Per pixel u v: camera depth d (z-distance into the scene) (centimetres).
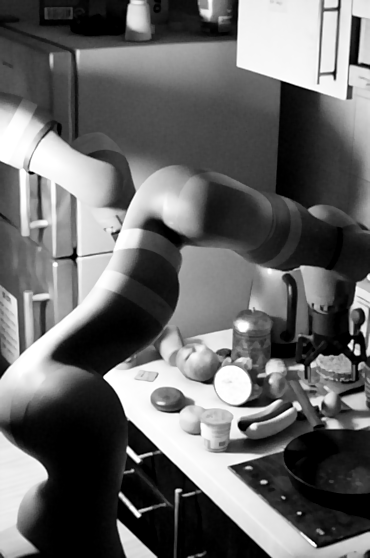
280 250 189.7
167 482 221.1
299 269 244.8
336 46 204.6
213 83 244.2
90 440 160.3
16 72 242.0
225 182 173.5
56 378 163.7
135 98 235.7
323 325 211.4
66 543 168.8
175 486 217.9
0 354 288.5
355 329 242.3
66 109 228.3
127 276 170.0
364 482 196.0
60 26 258.8
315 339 215.0
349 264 199.3
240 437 213.0
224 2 245.2
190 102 243.0
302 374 237.3
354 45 201.8
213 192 171.8
